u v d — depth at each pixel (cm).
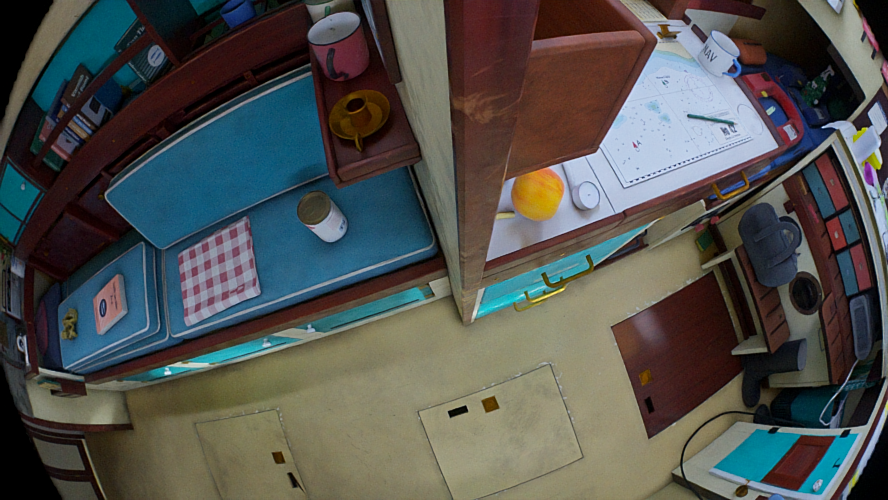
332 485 101.4
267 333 77.6
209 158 58.5
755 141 50.1
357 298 75.0
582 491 98.1
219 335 72.4
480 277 42.2
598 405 108.6
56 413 49.3
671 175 47.6
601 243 57.8
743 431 89.3
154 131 55.1
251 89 59.7
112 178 54.9
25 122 24.1
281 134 62.0
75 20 16.2
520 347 116.7
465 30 8.2
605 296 121.0
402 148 38.0
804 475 37.0
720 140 49.4
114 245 75.1
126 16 37.9
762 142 50.1
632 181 46.9
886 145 31.8
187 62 44.6
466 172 16.1
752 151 49.3
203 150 56.5
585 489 98.3
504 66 10.1
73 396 61.7
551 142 20.1
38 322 53.2
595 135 21.0
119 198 53.1
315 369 115.7
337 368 115.8
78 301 62.0
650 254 125.3
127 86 51.4
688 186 44.5
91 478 76.3
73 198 51.1
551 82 14.5
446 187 26.5
